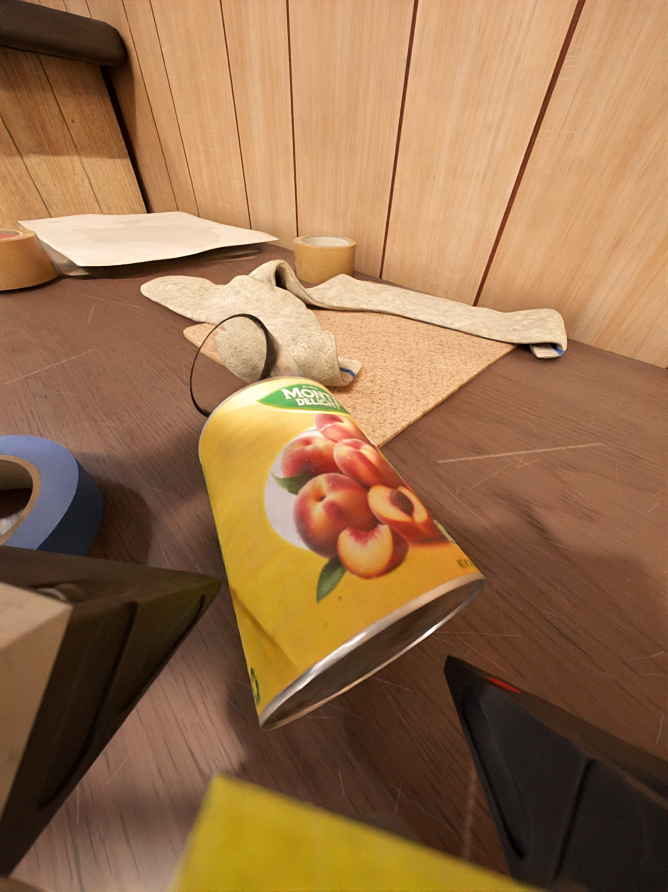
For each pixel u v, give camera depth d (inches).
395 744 4.10
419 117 14.97
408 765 3.97
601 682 4.69
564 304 14.28
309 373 8.72
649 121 10.42
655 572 6.01
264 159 23.22
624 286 12.62
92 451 7.72
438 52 13.41
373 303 14.98
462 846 3.53
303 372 8.75
